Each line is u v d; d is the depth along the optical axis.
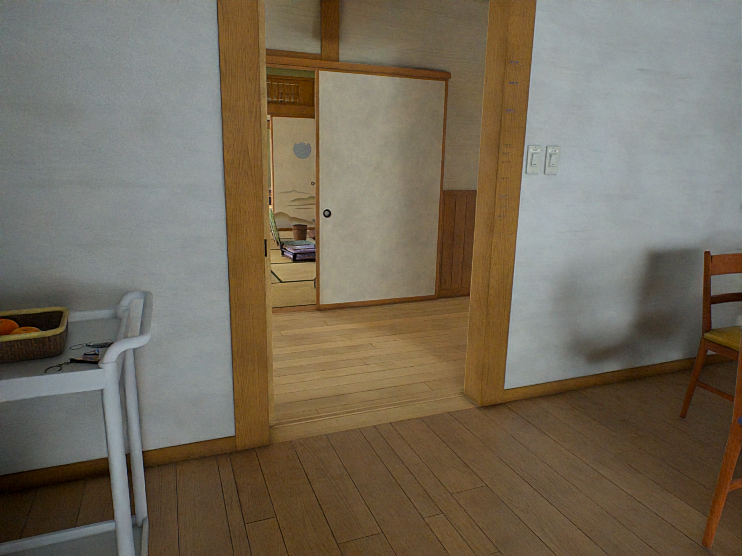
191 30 1.725
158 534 1.629
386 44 3.891
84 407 1.858
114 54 1.660
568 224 2.495
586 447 2.182
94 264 1.769
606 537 1.655
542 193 2.398
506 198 2.317
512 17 2.136
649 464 2.066
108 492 1.828
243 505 1.773
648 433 2.307
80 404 1.850
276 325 3.713
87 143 1.685
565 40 2.267
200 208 1.857
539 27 2.206
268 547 1.584
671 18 2.456
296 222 8.782
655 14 2.416
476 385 2.537
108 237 1.767
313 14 3.653
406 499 1.822
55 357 1.072
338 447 2.145
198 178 1.833
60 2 1.579
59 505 1.755
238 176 1.870
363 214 4.077
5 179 1.624
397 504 1.795
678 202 2.736
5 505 1.750
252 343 2.025
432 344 3.386
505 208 2.326
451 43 4.081
